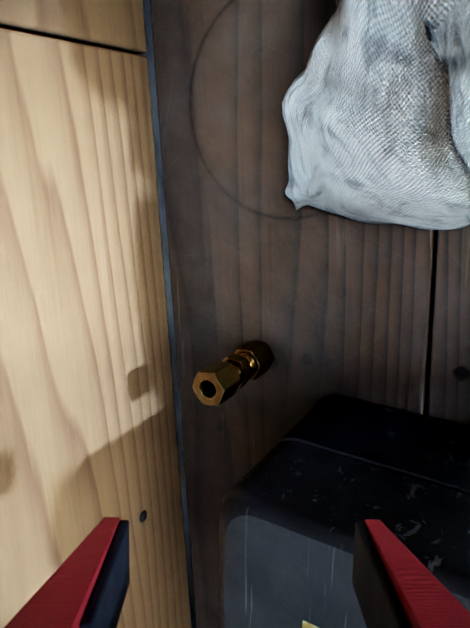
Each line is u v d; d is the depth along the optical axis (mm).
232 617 213
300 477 207
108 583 98
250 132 267
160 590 343
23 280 232
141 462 313
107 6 255
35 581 256
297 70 248
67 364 258
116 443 293
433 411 259
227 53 262
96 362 274
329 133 242
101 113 259
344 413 255
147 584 331
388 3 198
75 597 90
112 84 263
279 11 245
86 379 269
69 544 272
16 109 220
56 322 250
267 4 247
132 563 316
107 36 257
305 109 235
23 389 238
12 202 224
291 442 230
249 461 320
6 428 233
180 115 283
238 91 265
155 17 276
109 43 259
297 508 190
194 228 297
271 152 264
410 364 258
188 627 377
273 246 277
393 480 207
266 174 269
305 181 252
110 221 272
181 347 323
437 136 209
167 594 350
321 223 261
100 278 270
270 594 200
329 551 182
